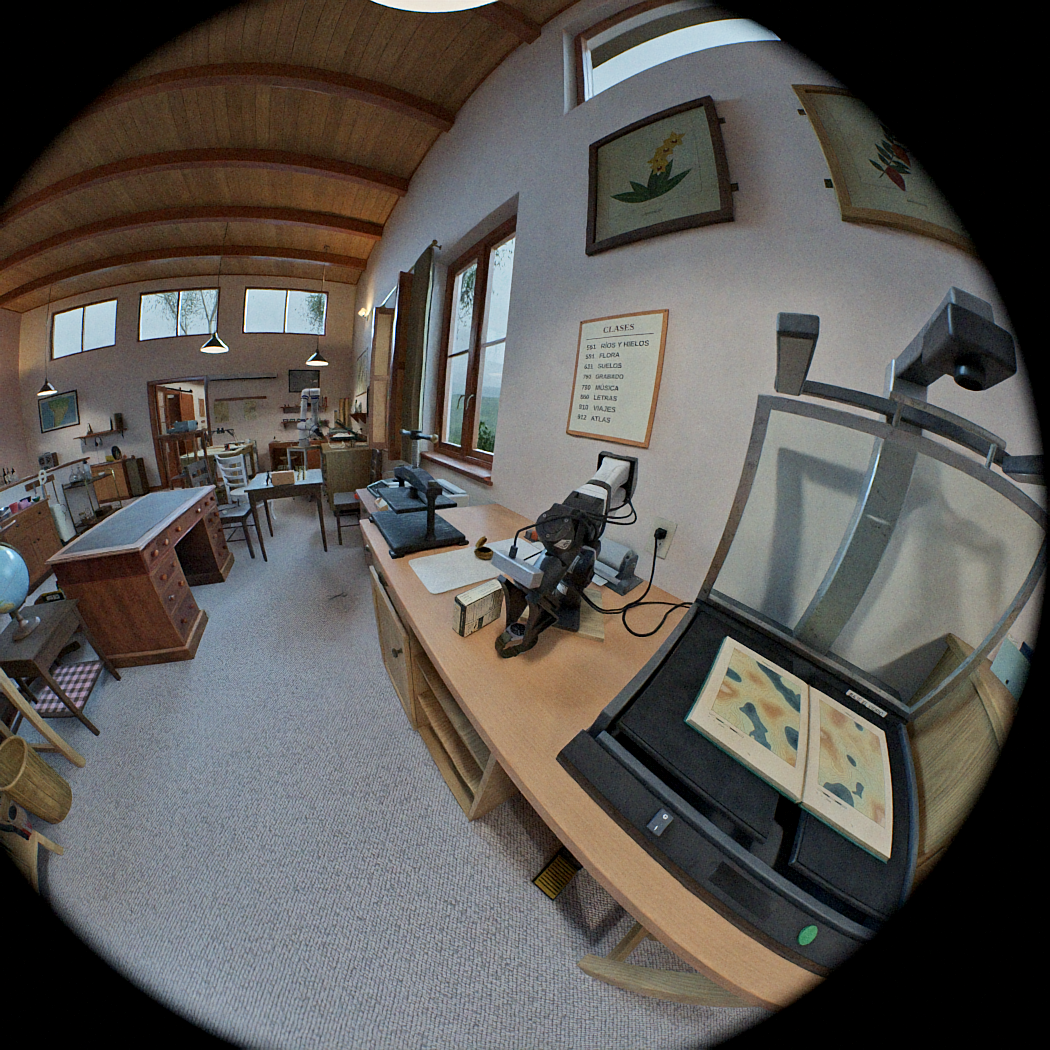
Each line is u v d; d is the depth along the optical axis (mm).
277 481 1968
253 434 4587
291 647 1344
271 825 524
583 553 565
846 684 216
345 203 2078
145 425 3146
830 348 258
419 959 238
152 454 3409
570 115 445
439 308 1763
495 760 406
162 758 539
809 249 200
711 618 461
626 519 807
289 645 1354
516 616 484
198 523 1519
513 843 621
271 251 2670
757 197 224
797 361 190
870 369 195
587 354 804
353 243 3019
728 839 121
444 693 672
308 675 1200
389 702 1154
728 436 512
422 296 1627
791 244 228
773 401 250
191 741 672
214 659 1104
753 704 248
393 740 975
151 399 3070
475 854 582
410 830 640
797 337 151
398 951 253
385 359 2700
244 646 1254
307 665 1258
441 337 1863
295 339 4338
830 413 185
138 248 1299
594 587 711
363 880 448
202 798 495
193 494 1490
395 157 1452
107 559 682
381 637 1178
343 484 3179
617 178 476
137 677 788
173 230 1399
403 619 780
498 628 540
